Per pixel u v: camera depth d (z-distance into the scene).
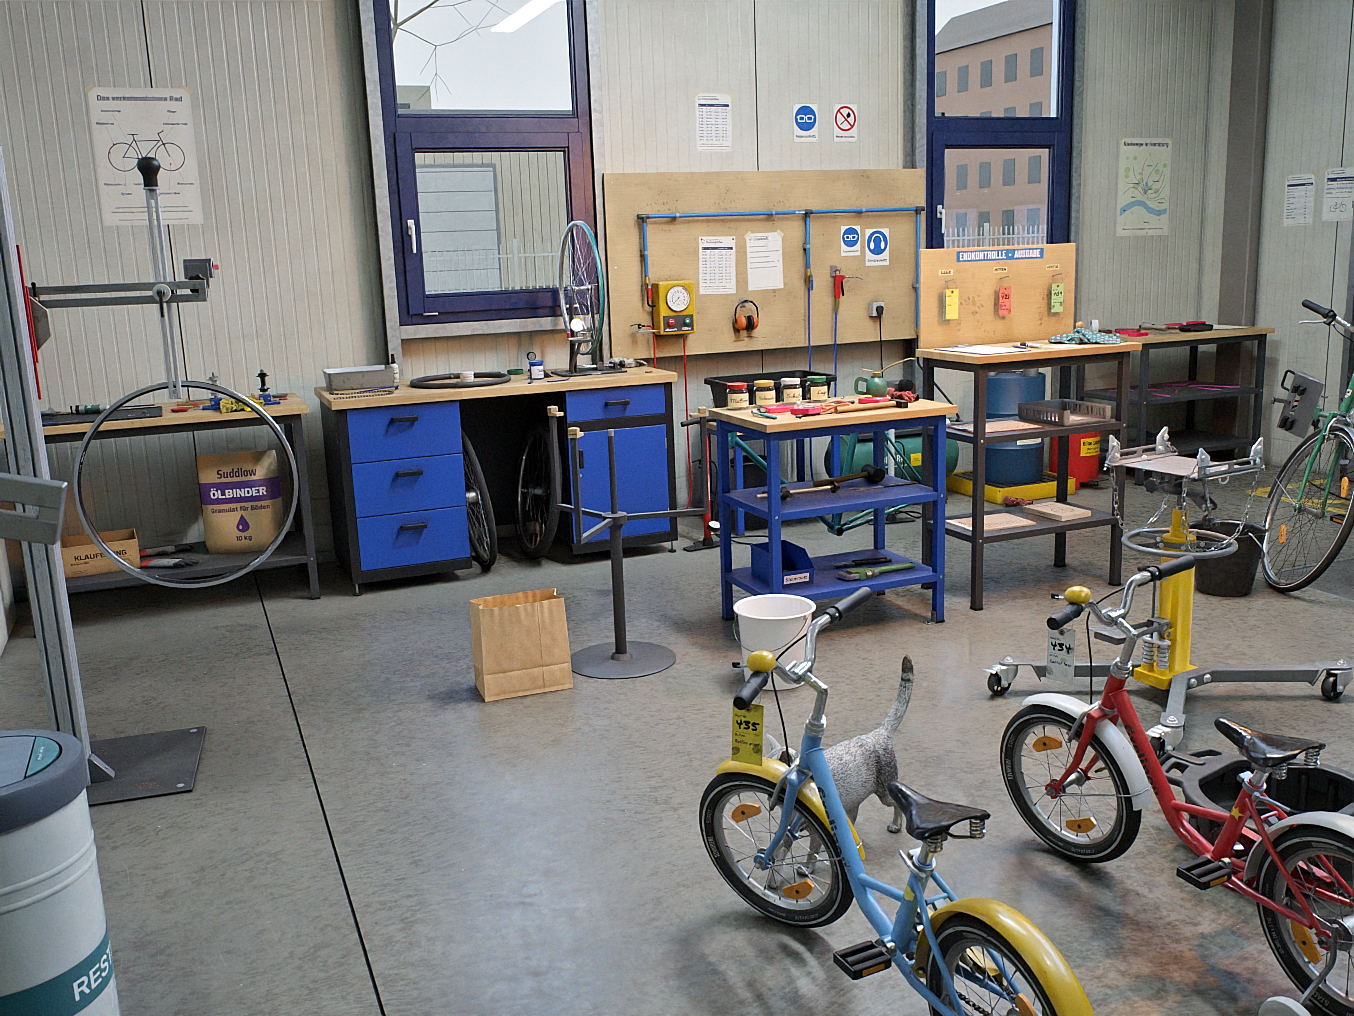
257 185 5.640
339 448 5.247
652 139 6.327
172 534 5.775
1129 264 7.671
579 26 5.962
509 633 4.073
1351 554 5.465
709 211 6.342
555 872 2.945
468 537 5.531
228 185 5.593
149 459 5.676
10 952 1.870
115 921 2.796
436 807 3.314
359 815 3.284
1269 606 4.771
